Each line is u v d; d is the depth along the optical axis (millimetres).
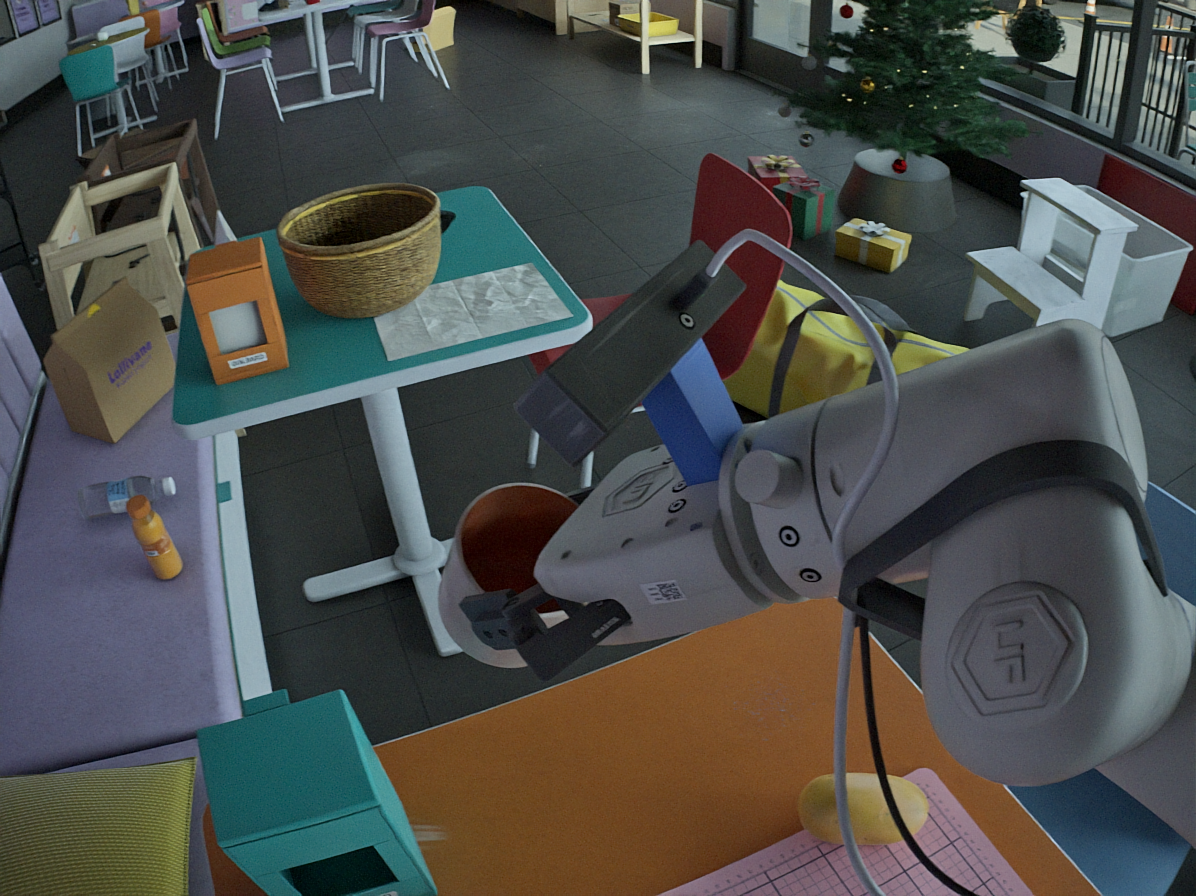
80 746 913
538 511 463
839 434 281
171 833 765
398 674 1605
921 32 3130
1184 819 227
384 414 1567
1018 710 187
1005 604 203
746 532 306
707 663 772
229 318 1132
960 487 234
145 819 761
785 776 665
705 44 5805
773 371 2180
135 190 2176
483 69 5825
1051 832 860
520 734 703
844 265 3110
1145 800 244
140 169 2215
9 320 1553
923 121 3124
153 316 1578
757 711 724
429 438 2258
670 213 3512
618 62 5883
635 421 2320
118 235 1796
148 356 1577
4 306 1538
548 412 276
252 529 1942
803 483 284
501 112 4839
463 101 5090
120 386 1498
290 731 499
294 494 2057
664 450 394
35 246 3564
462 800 643
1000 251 2669
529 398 277
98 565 1212
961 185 3856
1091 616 189
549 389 270
